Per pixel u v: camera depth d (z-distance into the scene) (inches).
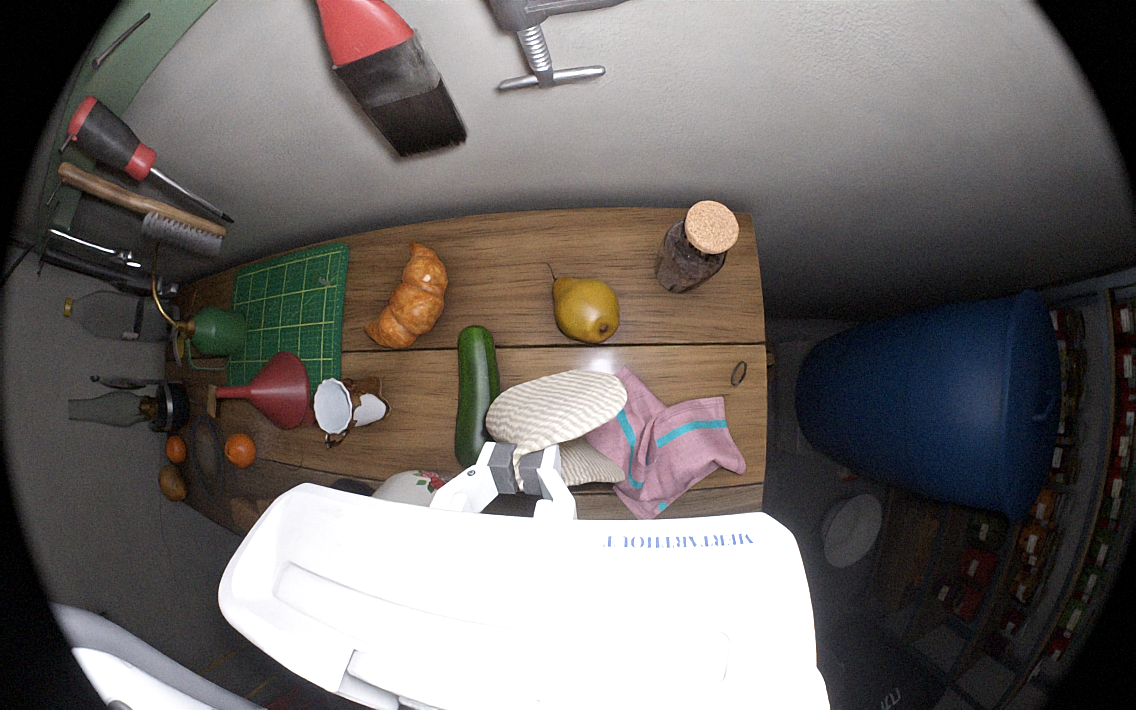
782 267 24.33
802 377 38.84
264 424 15.53
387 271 15.47
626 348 14.77
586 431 5.64
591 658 2.56
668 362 14.66
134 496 11.05
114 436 10.02
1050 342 9.67
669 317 14.73
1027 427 9.71
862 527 43.62
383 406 14.62
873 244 17.22
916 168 8.57
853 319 45.96
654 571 3.29
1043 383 9.64
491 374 13.63
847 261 21.14
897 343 22.69
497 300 15.11
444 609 2.95
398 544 3.67
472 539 3.79
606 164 12.53
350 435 15.18
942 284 22.17
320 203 12.83
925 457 17.87
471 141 10.58
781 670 2.01
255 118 6.20
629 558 3.47
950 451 15.20
